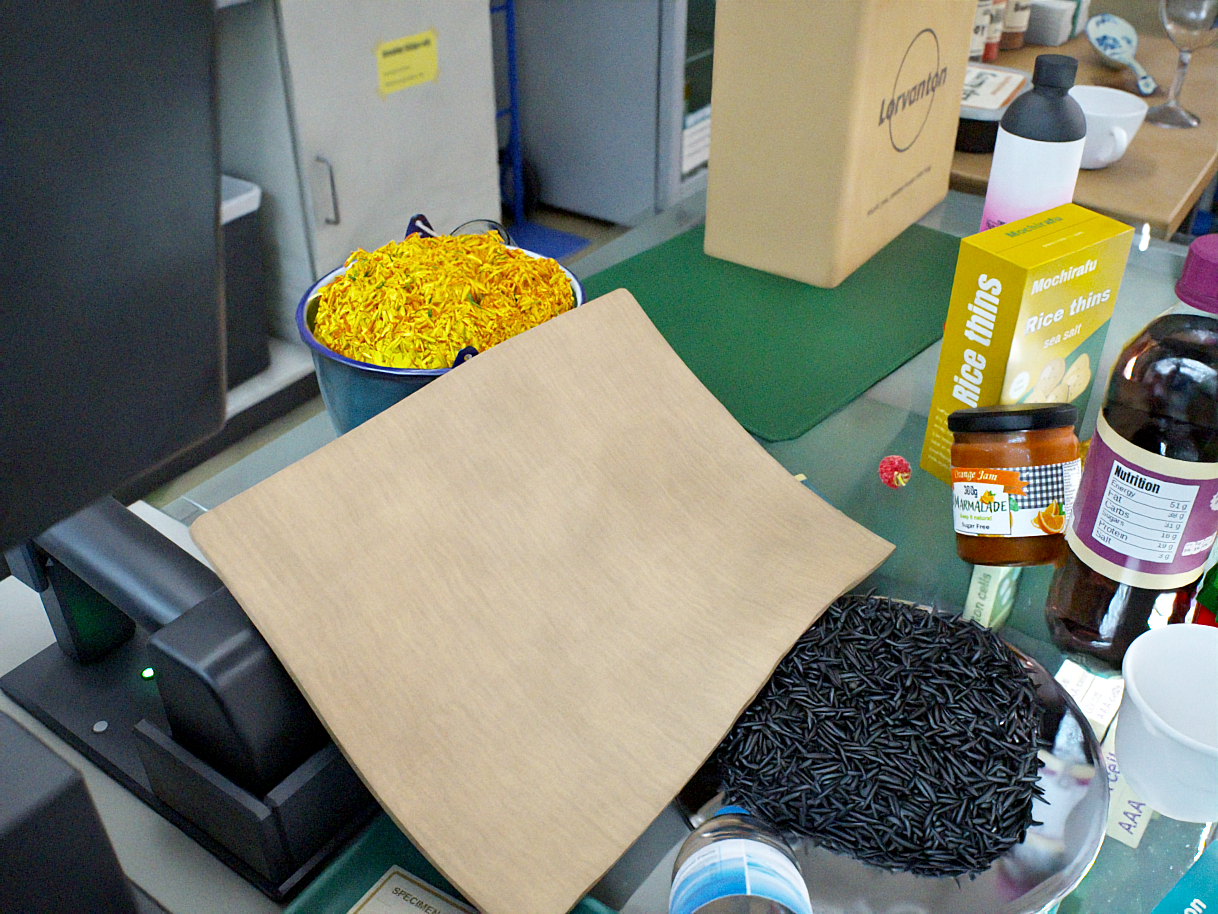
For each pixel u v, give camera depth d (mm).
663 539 552
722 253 928
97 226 226
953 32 927
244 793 430
